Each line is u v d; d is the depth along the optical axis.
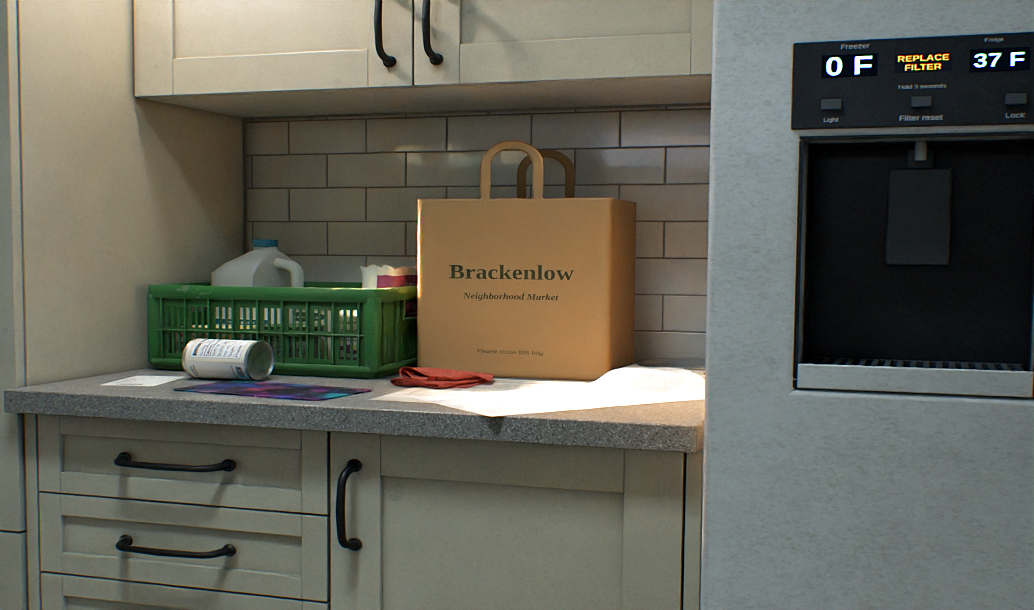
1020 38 1.100
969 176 1.222
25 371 1.726
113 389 1.685
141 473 1.672
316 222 2.214
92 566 1.699
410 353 1.955
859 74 1.146
